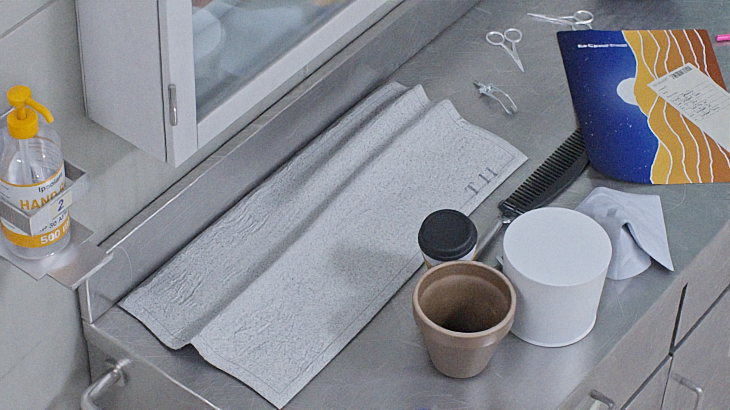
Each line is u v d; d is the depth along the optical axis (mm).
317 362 2106
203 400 2068
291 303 2164
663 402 2462
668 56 2506
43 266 1887
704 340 2487
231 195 2267
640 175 2339
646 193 2318
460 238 2097
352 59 2358
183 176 2193
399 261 2219
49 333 2110
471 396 2081
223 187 2243
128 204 2123
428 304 2090
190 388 2078
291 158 2340
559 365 2116
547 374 2106
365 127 2346
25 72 1855
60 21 1864
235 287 2177
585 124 2396
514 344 2137
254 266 2203
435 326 2021
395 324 2154
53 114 1927
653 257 2205
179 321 2140
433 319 2108
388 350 2126
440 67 2476
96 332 2139
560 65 2487
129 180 2102
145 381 2135
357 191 2264
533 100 2435
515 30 2534
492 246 2246
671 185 2330
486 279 2095
